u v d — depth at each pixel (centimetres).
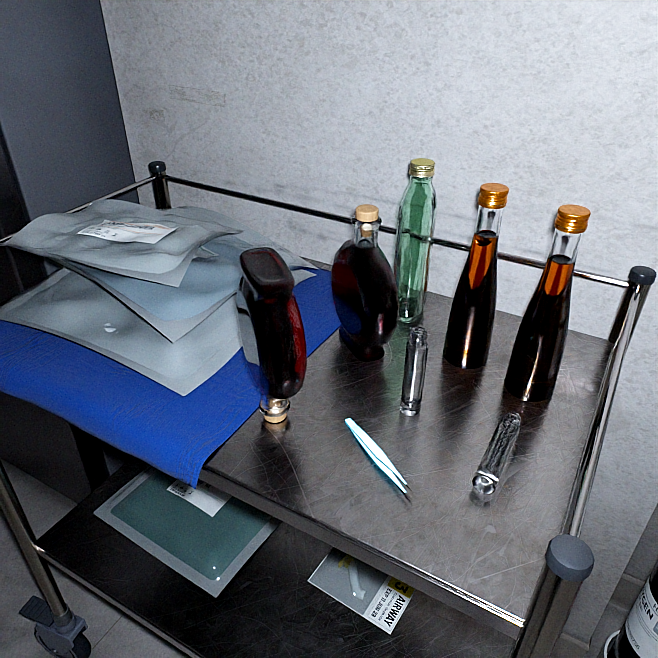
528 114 70.9
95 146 110.7
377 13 74.0
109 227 74.8
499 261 82.3
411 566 46.5
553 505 51.3
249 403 62.2
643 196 69.0
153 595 89.9
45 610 112.9
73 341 67.5
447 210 82.5
